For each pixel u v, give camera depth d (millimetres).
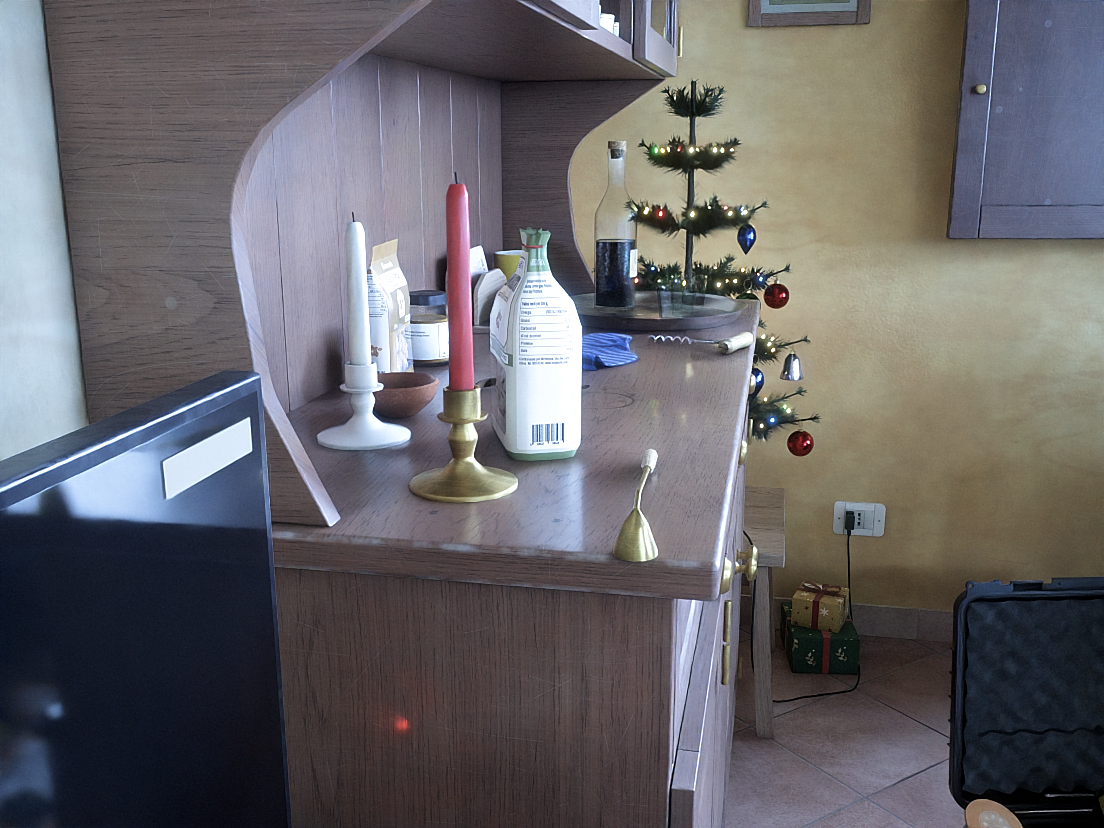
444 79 1654
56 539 501
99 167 790
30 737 490
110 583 544
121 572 553
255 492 694
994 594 1795
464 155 1776
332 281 1274
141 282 805
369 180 1373
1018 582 1793
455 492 883
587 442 1052
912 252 2463
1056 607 1823
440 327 1398
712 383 1309
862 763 2135
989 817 1800
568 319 967
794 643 2481
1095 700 1837
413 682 839
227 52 750
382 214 1423
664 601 780
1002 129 2226
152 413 586
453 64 1546
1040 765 1840
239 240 792
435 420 1138
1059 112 2210
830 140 2442
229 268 788
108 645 545
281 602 847
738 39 2431
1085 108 2205
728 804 2004
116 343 822
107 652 545
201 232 786
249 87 753
